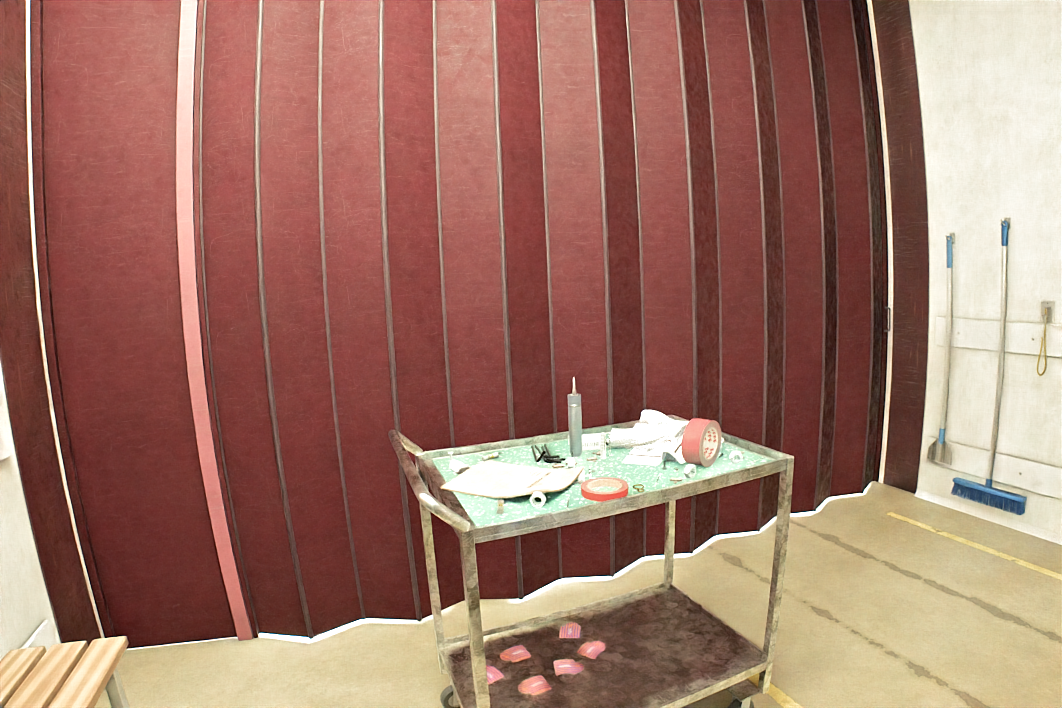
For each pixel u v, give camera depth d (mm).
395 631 2014
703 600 2143
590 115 2184
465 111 2031
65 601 1465
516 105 2092
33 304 1497
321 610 1952
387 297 1937
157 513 1758
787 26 2586
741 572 2334
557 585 2356
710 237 2500
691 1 2369
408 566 2051
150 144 1660
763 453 1405
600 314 2268
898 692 1429
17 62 1387
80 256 1603
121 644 1187
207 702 1517
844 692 1478
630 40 2301
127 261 1668
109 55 1570
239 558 1873
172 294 1737
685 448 1327
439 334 2101
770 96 2599
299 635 1920
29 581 1302
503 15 2019
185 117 1681
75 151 1563
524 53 2105
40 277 1542
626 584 2328
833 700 1453
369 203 1910
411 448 1493
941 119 2565
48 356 1570
